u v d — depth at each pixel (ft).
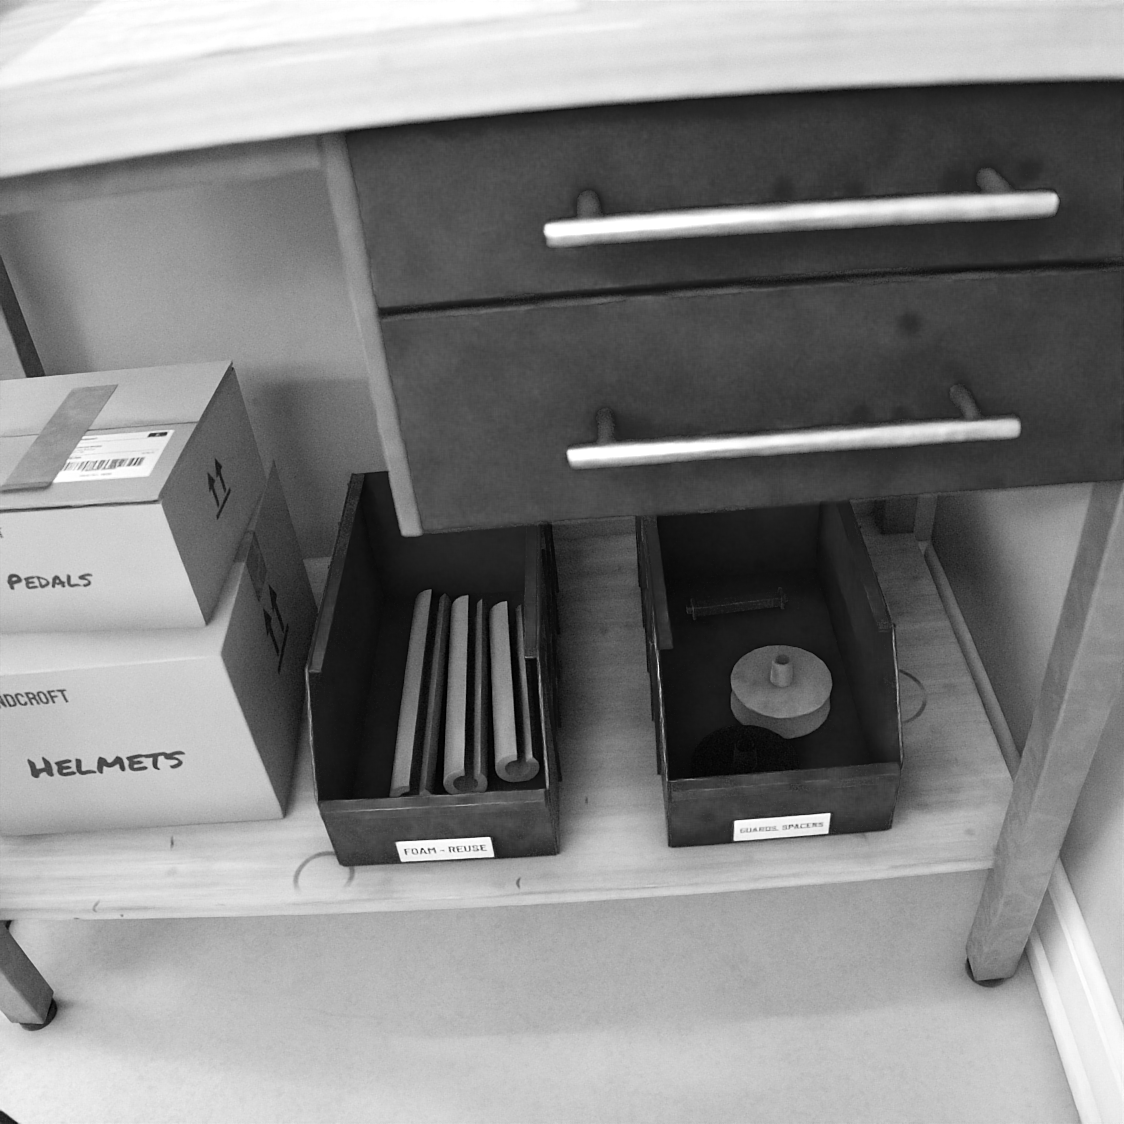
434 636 4.043
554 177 1.765
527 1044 3.451
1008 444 2.098
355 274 1.918
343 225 1.860
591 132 1.719
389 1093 3.352
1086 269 1.869
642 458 1.939
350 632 3.679
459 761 3.432
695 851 3.281
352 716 3.614
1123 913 2.933
